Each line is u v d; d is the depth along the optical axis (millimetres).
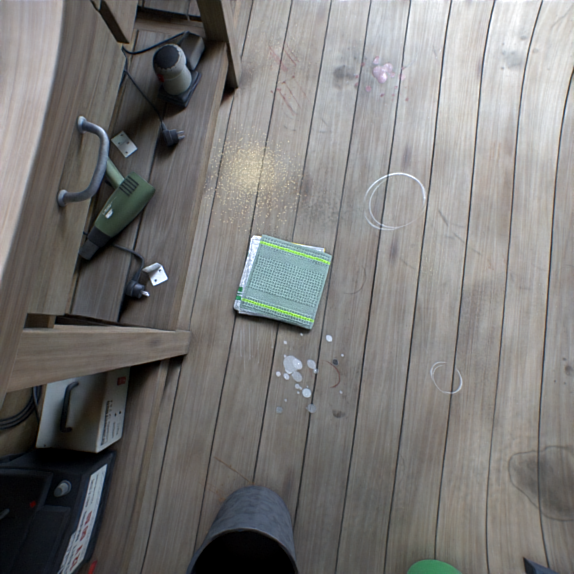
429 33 1352
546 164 1284
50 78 371
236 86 1311
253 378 1191
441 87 1323
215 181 1278
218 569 1022
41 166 371
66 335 521
